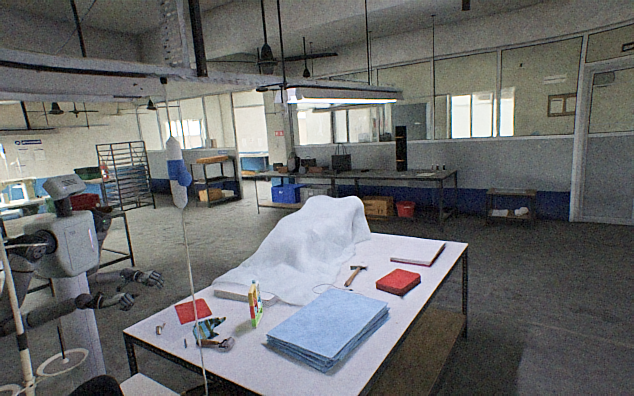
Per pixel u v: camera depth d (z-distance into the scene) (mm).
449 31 5783
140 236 6473
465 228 5542
